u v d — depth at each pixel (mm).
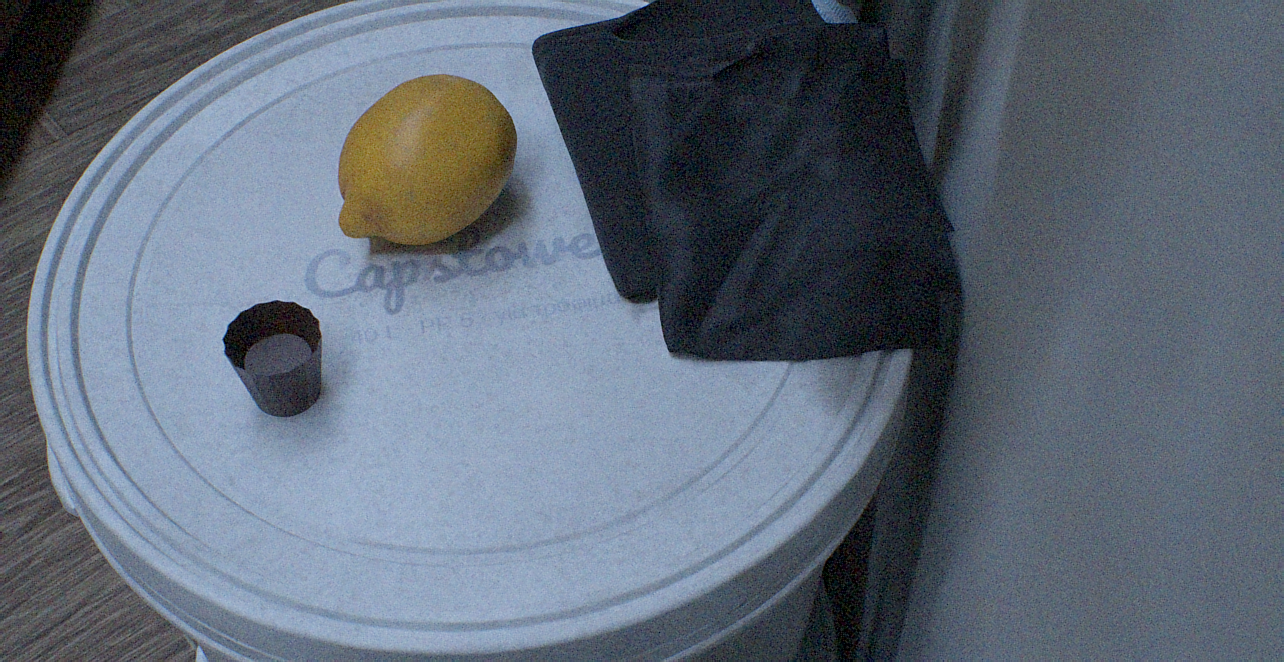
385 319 780
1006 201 698
